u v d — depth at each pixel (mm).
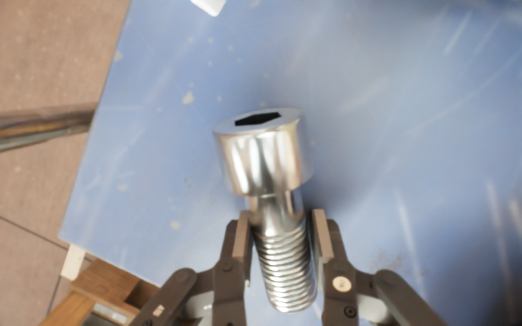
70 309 730
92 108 273
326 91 158
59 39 761
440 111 154
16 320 1027
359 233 176
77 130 254
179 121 172
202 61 162
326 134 164
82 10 736
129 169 184
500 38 143
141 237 195
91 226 198
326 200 174
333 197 173
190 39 160
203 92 166
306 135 134
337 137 164
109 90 172
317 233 147
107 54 756
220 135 129
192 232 190
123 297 806
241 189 132
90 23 742
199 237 190
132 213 191
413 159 162
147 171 183
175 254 195
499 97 149
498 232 166
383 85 154
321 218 157
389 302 112
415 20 145
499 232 166
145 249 197
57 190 876
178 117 172
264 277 162
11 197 901
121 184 187
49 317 693
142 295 908
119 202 190
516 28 141
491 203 163
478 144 156
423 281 179
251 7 152
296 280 154
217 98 166
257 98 163
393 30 147
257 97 163
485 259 171
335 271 125
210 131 171
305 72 157
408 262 177
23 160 864
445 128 156
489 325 181
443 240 171
